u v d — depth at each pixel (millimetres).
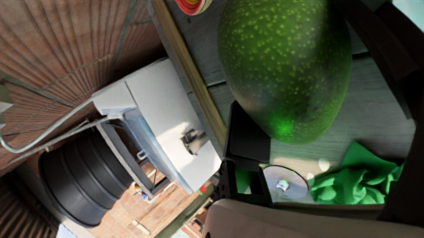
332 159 115
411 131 56
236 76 59
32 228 620
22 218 581
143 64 653
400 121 61
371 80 68
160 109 426
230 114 101
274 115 60
